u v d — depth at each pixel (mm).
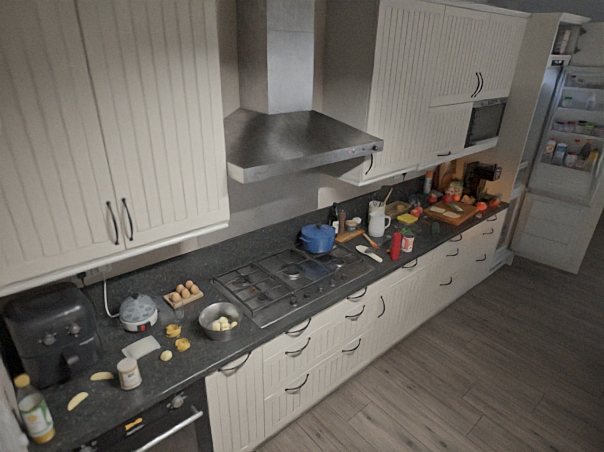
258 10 1643
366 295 2289
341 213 2663
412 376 2726
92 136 1219
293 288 2030
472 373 2767
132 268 1869
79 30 1102
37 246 1224
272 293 2054
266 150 1622
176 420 1594
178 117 1382
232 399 1791
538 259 3939
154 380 1517
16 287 1247
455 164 3632
